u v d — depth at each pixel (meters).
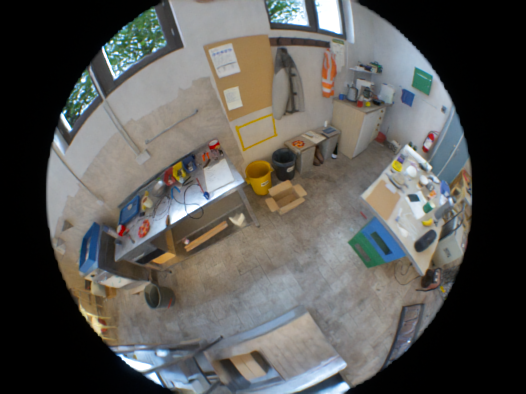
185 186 1.046
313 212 1.602
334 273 1.146
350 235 1.329
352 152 1.862
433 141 1.000
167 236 1.422
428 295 0.469
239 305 1.136
